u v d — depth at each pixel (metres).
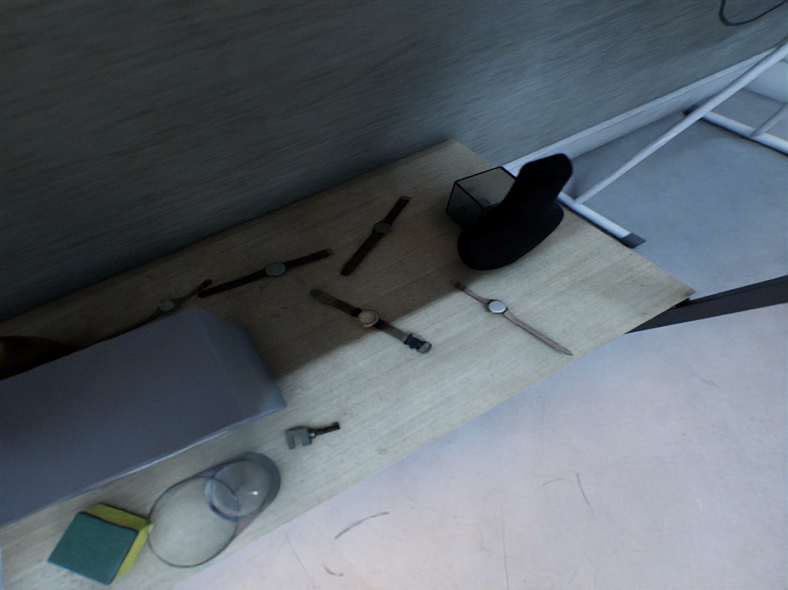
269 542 0.521
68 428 0.252
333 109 0.384
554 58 0.488
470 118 0.524
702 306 0.354
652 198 0.786
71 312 0.431
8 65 0.225
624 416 0.565
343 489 0.307
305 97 0.353
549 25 0.424
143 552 0.296
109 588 0.286
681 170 0.820
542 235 0.336
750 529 0.479
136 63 0.257
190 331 0.284
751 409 0.553
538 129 0.663
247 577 0.502
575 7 0.417
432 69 0.399
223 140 0.353
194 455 0.333
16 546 0.307
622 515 0.499
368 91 0.384
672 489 0.510
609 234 0.747
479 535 0.503
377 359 0.365
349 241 0.449
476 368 0.351
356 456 0.319
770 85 0.906
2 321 0.443
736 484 0.506
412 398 0.341
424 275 0.412
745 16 0.643
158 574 0.288
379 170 0.512
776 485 0.501
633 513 0.499
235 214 0.468
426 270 0.416
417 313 0.388
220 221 0.467
